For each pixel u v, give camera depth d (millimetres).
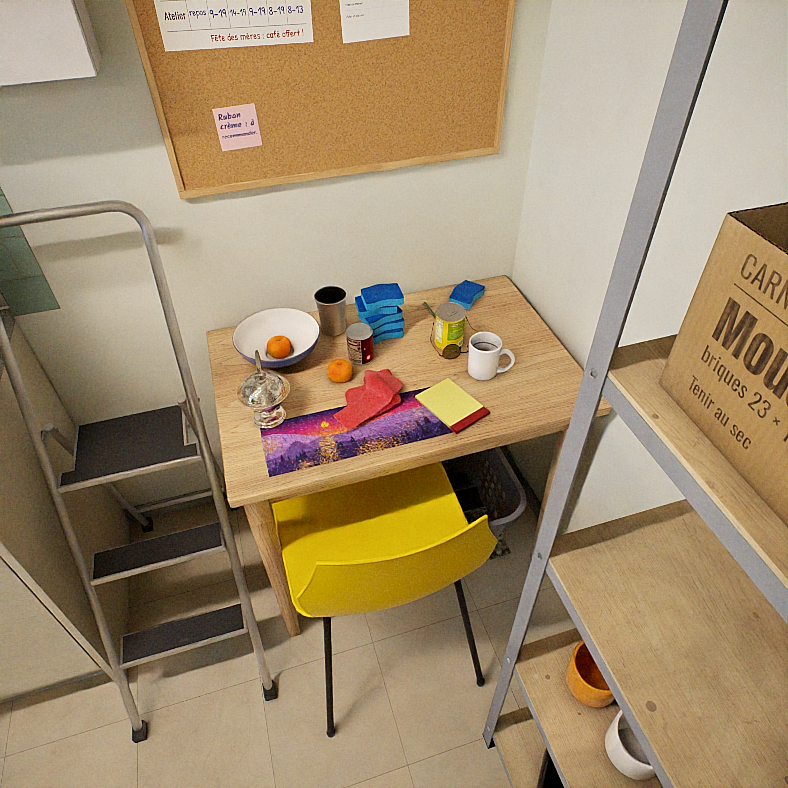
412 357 1544
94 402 1698
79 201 1327
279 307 1670
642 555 900
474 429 1360
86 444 1449
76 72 1041
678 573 878
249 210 1457
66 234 1366
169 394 1758
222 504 1478
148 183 1345
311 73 1281
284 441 1340
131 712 1549
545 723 1101
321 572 1070
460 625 1791
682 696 756
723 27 929
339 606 1203
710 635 811
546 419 1379
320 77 1291
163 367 1688
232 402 1433
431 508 1540
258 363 1378
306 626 1794
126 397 1720
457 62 1356
